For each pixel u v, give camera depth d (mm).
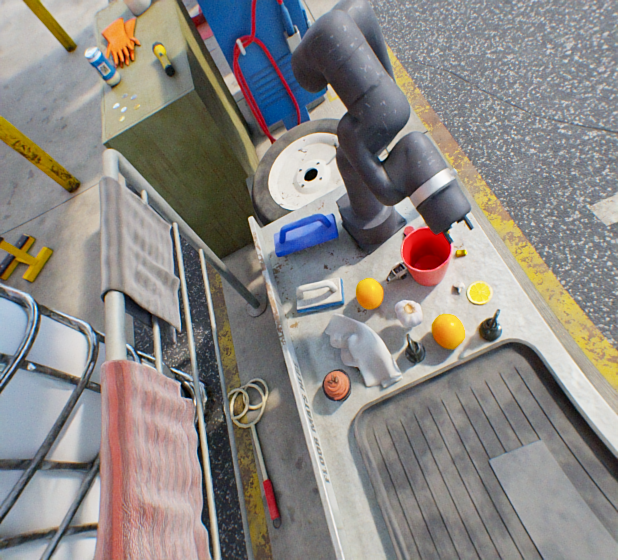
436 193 657
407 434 818
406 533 752
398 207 1061
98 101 3520
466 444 777
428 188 659
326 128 1507
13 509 1203
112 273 936
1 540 1187
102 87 1756
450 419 805
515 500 719
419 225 1017
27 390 1149
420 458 794
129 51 1781
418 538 744
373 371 884
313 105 2532
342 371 886
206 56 2137
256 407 1810
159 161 1698
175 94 1540
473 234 958
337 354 947
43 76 4008
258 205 1461
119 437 749
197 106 1567
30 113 3793
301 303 1011
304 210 1169
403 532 755
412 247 933
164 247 1226
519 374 798
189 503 873
